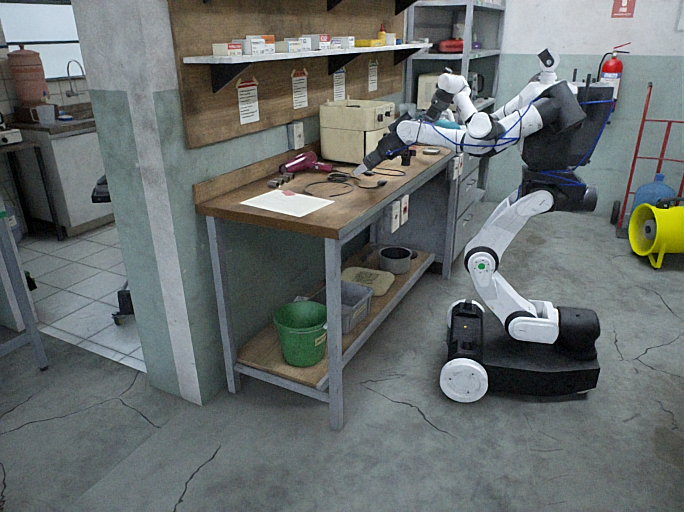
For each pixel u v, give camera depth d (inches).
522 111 65.09
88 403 86.18
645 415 81.43
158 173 69.28
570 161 73.10
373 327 96.19
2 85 148.66
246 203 74.74
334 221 67.04
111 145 71.67
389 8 121.20
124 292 112.03
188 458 74.66
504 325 87.28
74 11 65.47
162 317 81.15
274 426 80.62
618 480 69.68
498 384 84.78
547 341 85.14
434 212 124.45
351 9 104.84
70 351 100.63
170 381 86.96
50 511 66.33
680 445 75.32
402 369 93.86
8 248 84.63
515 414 82.28
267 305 97.90
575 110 63.66
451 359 85.06
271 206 73.25
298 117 94.41
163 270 76.58
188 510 66.38
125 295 109.79
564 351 85.52
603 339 101.84
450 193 118.63
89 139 155.25
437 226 125.46
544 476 70.62
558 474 70.88
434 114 91.08
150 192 71.47
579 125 69.31
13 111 152.85
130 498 68.19
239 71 69.60
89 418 82.75
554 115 64.49
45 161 149.13
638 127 154.86
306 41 82.65
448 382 84.91
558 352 86.42
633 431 78.21
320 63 97.86
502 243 81.87
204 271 79.65
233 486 69.90
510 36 162.16
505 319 87.17
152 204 72.21
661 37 143.86
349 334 92.99
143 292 81.06
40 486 70.10
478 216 171.03
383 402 85.53
